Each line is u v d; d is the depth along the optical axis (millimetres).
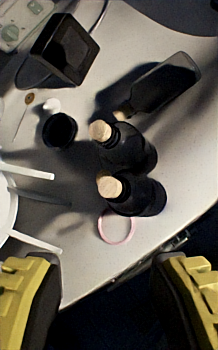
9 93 397
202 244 1029
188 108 261
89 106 317
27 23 365
